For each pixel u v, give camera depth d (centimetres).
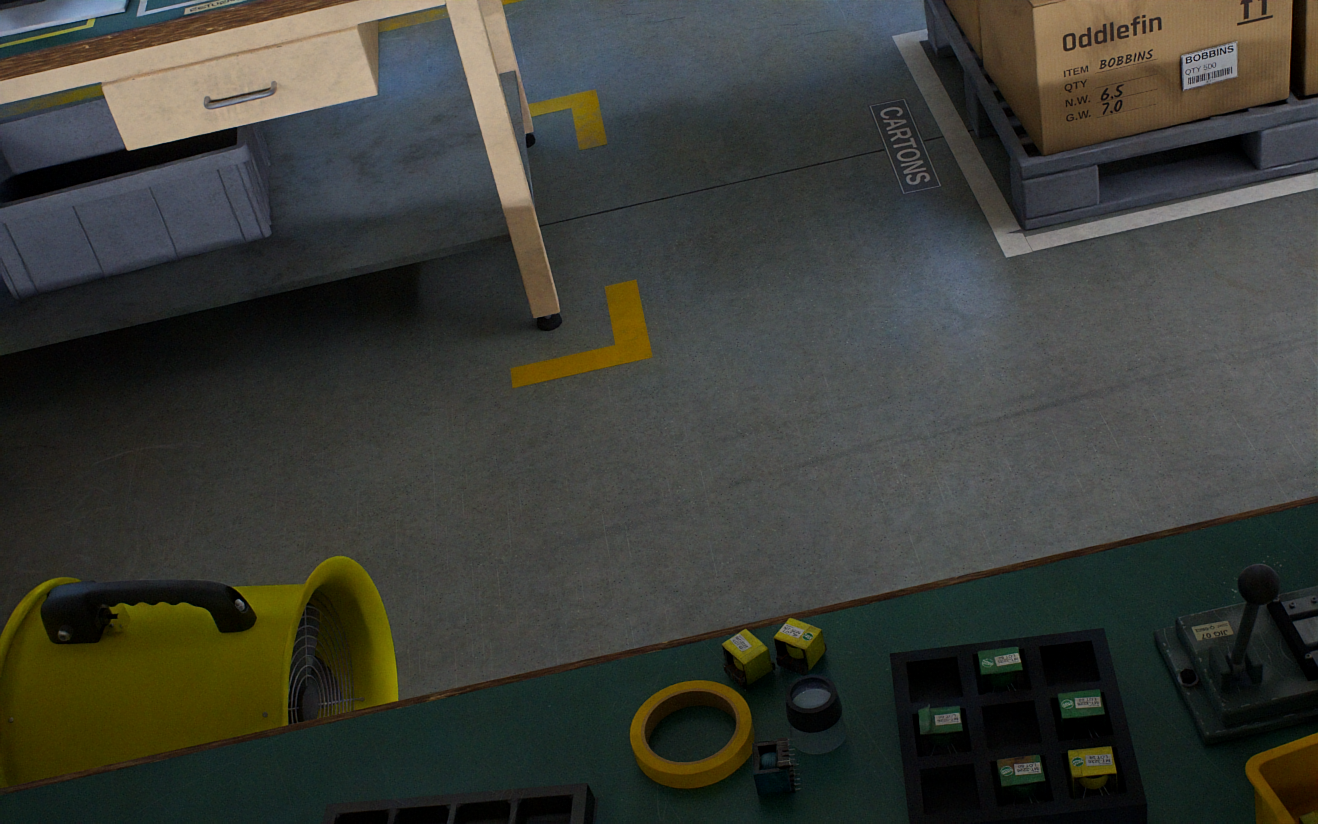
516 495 296.0
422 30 439.2
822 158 360.8
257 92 294.6
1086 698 140.1
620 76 402.8
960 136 357.8
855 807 141.1
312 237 334.5
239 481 311.9
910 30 396.0
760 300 326.6
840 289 324.9
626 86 398.7
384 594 282.8
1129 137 321.5
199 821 151.9
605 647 265.3
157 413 332.2
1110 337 300.8
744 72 394.2
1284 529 156.1
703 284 333.7
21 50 284.3
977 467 281.6
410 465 307.0
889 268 327.3
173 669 221.8
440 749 153.5
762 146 368.5
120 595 222.0
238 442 320.8
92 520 310.6
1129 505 269.1
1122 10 306.2
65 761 223.3
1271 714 139.5
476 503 296.2
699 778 144.7
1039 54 308.9
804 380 306.2
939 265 325.3
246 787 154.0
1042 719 141.0
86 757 222.6
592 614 271.2
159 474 317.5
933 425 291.3
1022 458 281.4
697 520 283.5
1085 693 140.5
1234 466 271.6
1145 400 286.9
